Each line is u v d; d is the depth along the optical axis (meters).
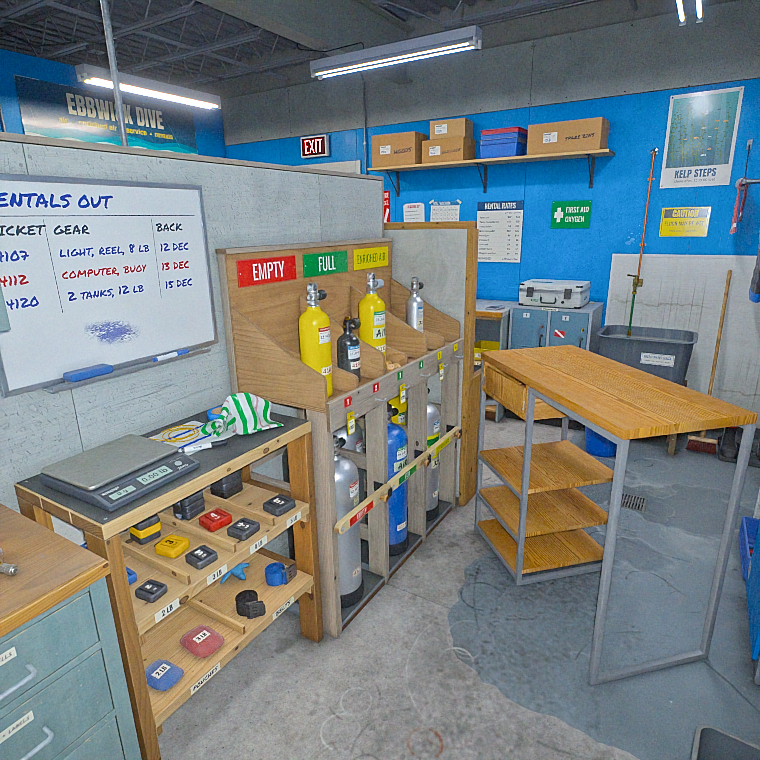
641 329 3.956
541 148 3.870
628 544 2.664
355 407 1.936
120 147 1.544
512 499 2.615
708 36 3.413
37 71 4.155
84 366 1.532
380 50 3.350
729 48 3.374
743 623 2.135
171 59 4.378
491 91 4.199
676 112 3.602
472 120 4.335
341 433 2.438
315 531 1.948
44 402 1.462
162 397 1.789
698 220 3.694
